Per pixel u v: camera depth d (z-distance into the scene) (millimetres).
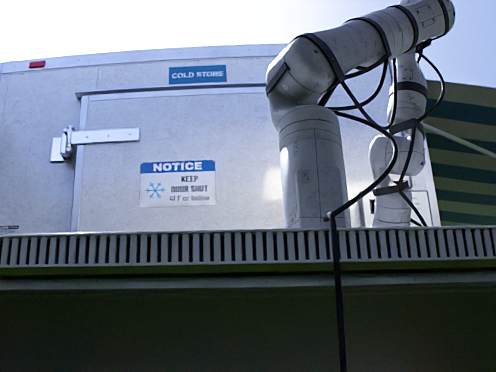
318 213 773
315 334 1172
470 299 934
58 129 2665
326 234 713
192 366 1526
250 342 1245
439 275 716
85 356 1432
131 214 2378
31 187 2580
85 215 2402
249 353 1356
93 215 2398
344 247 702
